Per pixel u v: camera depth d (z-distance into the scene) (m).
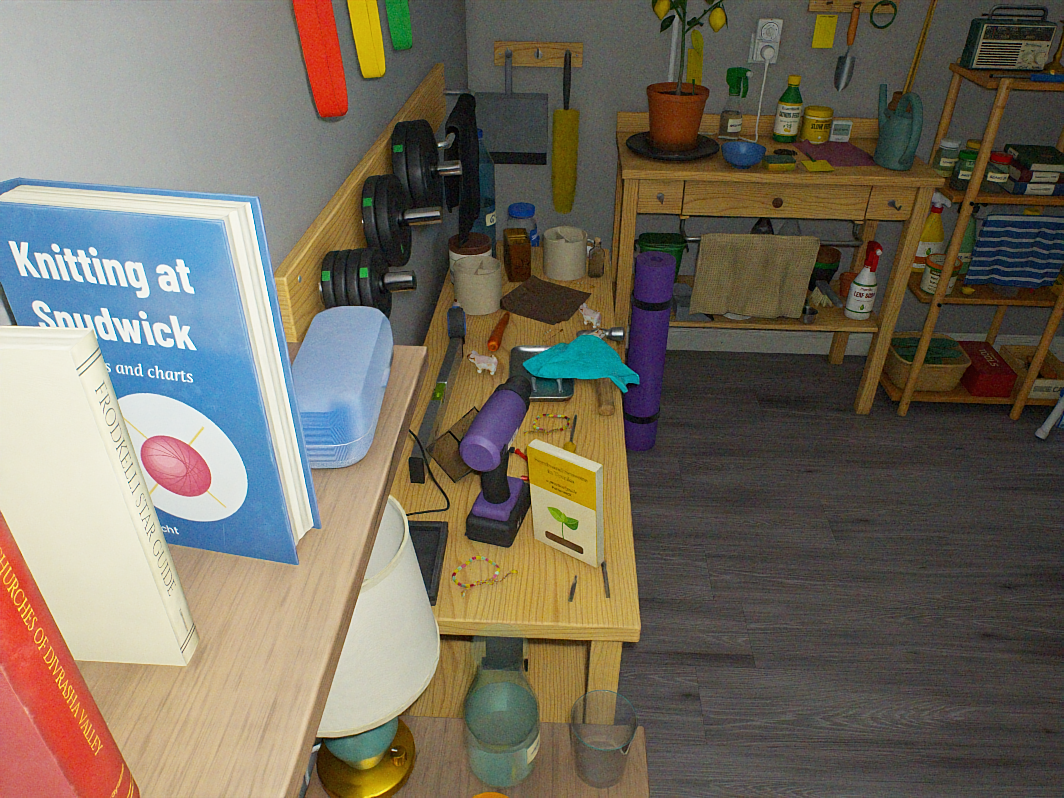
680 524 2.126
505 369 1.606
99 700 0.386
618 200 2.538
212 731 0.373
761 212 2.221
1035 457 2.387
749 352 2.905
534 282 1.930
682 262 2.739
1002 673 1.728
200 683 0.396
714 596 1.912
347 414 0.514
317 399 0.514
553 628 1.063
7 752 0.287
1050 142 2.456
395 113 1.437
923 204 2.176
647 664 1.744
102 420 0.323
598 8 2.306
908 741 1.589
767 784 1.512
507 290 1.914
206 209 0.367
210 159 0.698
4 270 0.386
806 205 2.204
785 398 2.649
